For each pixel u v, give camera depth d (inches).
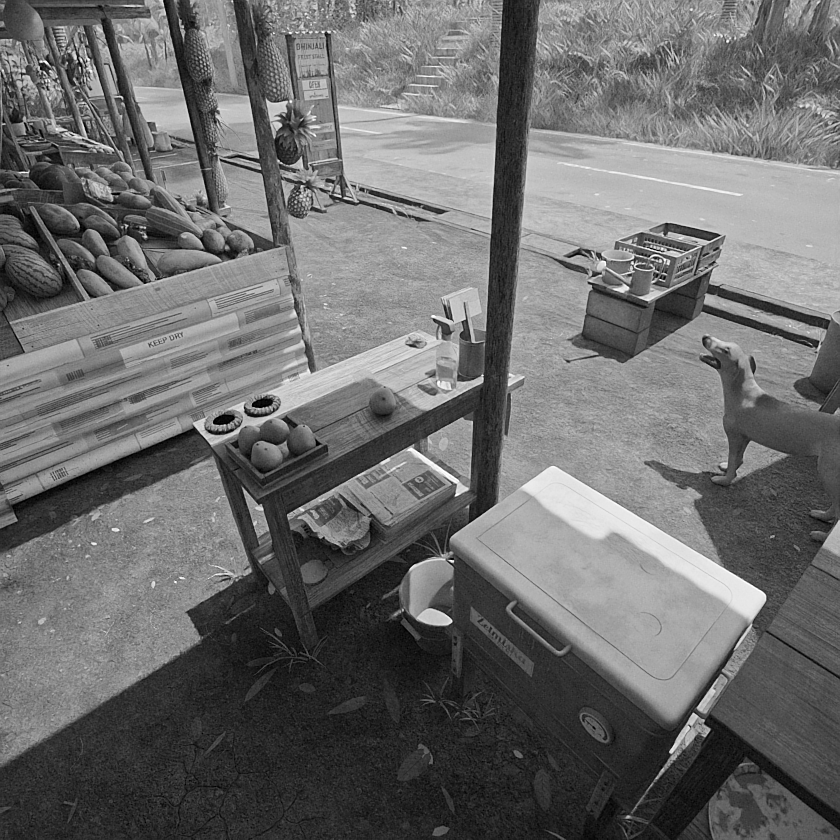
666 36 426.96
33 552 83.69
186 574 79.92
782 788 39.85
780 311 148.05
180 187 291.85
